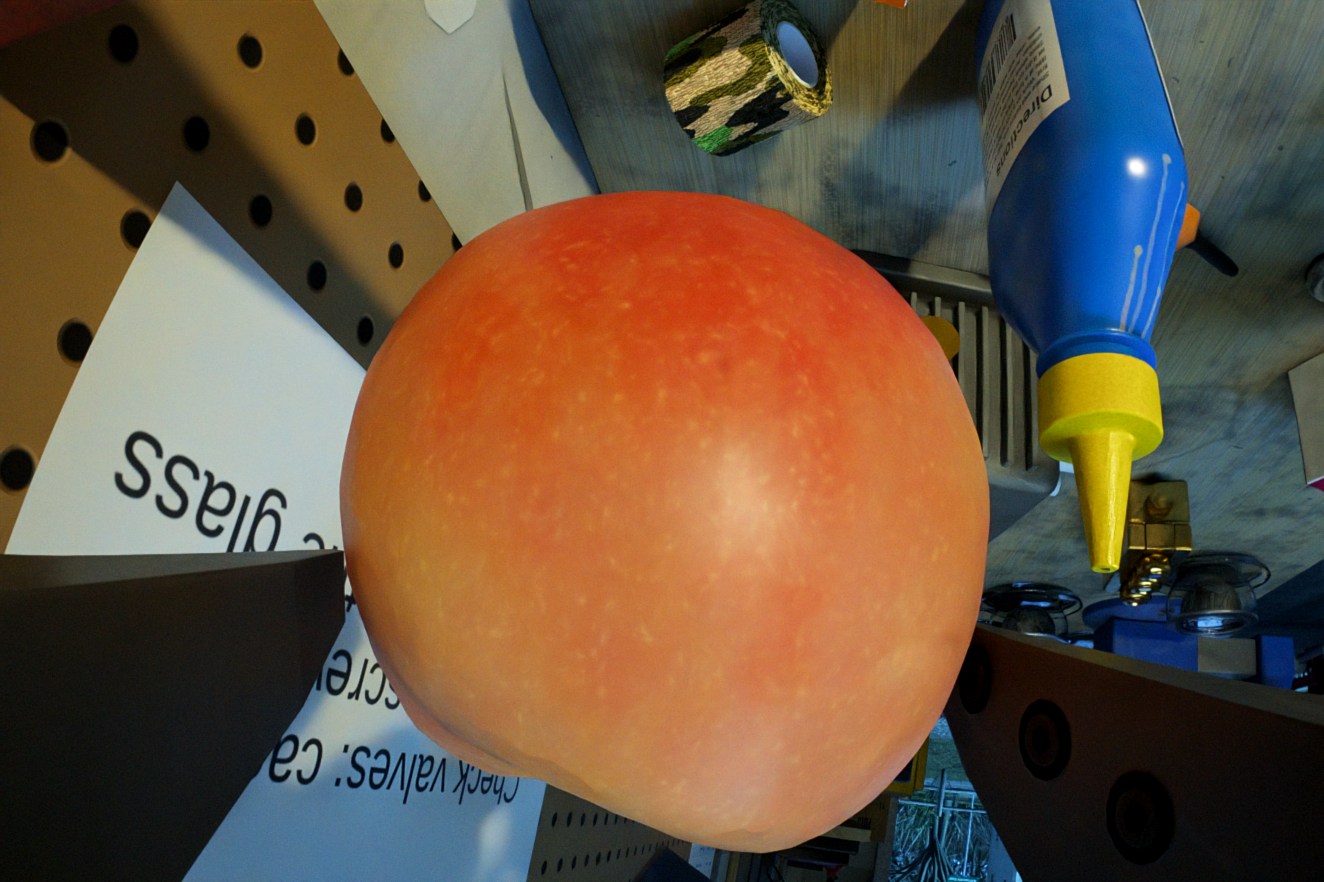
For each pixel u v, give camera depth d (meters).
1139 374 0.182
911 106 0.334
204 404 0.153
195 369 0.150
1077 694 0.068
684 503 0.063
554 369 0.068
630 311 0.070
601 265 0.074
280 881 0.177
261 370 0.170
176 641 0.058
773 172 0.392
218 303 0.155
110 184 0.124
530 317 0.072
